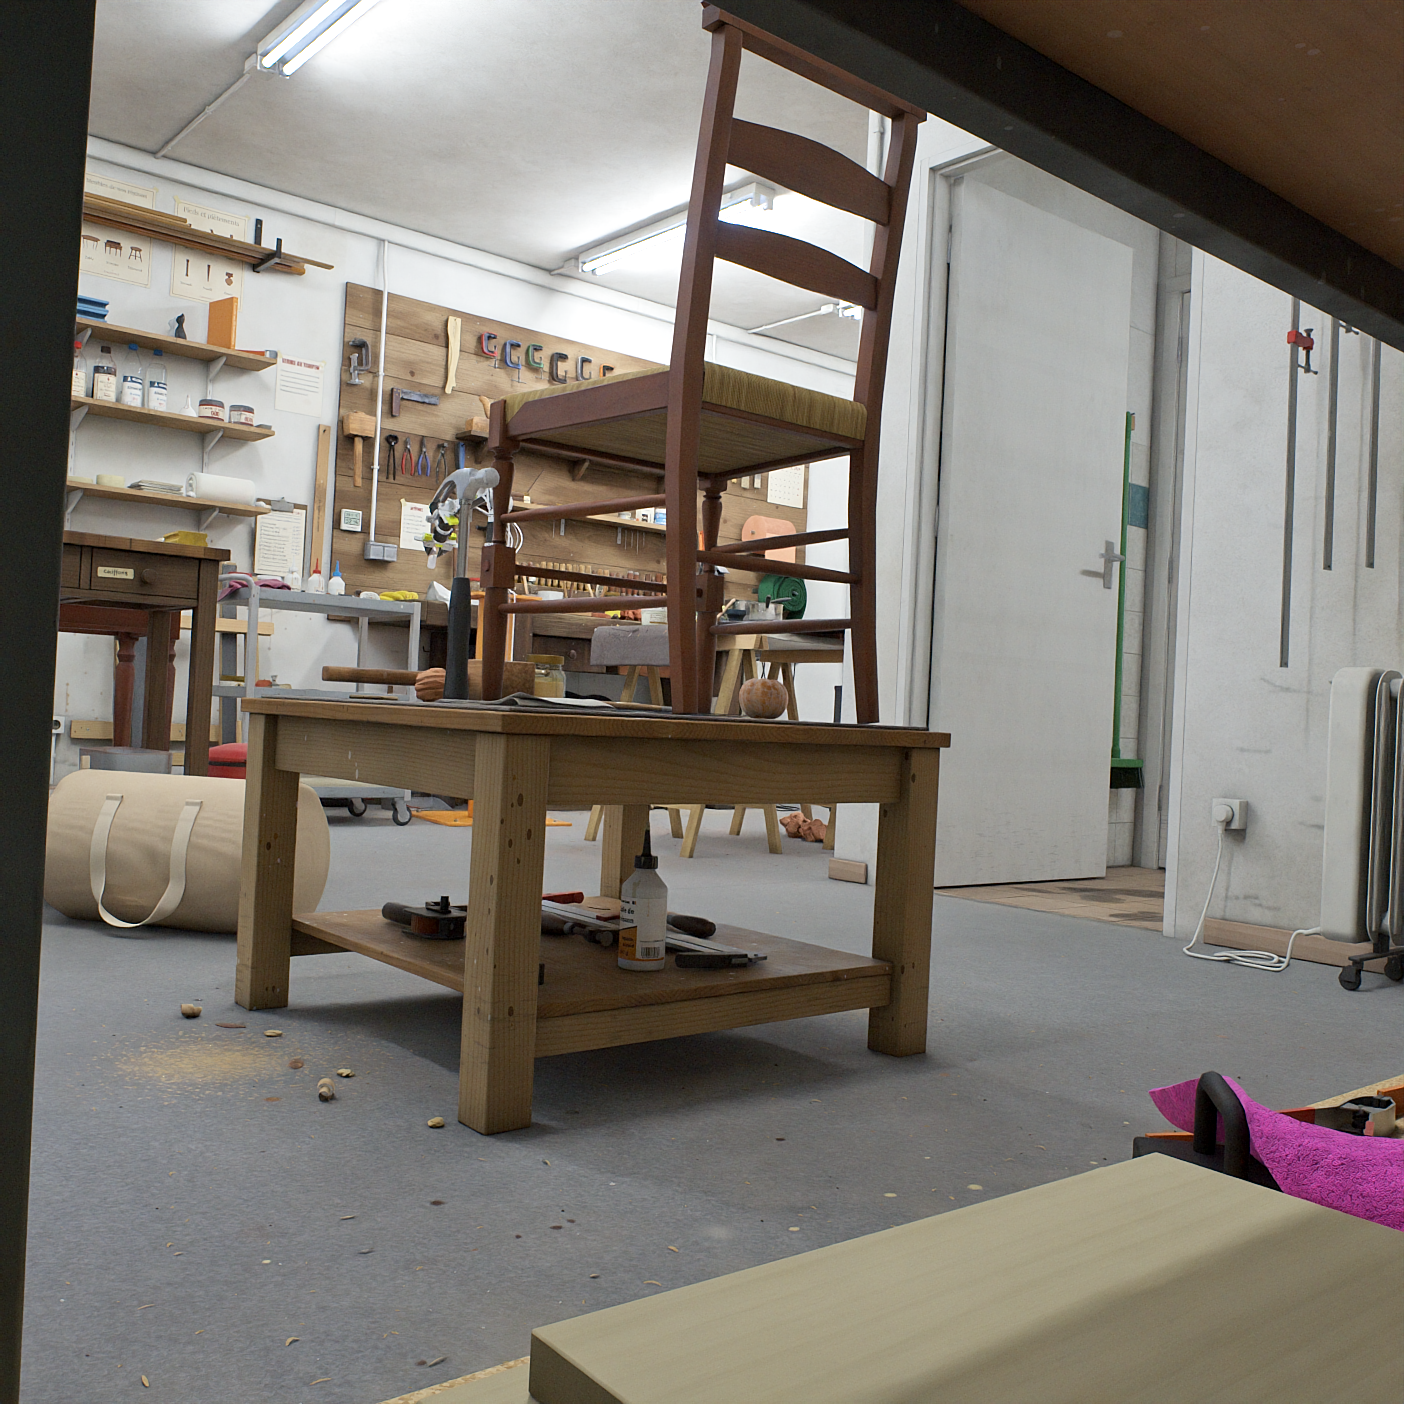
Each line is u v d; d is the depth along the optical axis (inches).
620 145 198.28
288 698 74.83
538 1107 60.46
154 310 211.41
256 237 221.52
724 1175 52.70
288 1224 45.56
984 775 153.46
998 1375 13.88
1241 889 116.48
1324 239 34.79
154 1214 45.78
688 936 75.27
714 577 85.60
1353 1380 14.09
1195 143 30.58
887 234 72.88
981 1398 13.38
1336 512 111.60
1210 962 108.77
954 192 150.41
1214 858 118.55
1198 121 29.48
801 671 305.03
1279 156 31.02
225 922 97.51
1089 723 165.49
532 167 207.99
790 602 292.30
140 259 209.77
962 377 149.81
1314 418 113.40
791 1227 47.62
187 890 96.55
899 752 73.27
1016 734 156.84
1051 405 159.67
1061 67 27.29
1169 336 185.79
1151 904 144.87
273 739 76.53
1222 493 119.57
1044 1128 61.00
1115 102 28.54
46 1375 34.66
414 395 239.73
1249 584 117.23
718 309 276.45
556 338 259.38
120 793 99.98
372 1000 80.25
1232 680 118.04
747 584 292.88
